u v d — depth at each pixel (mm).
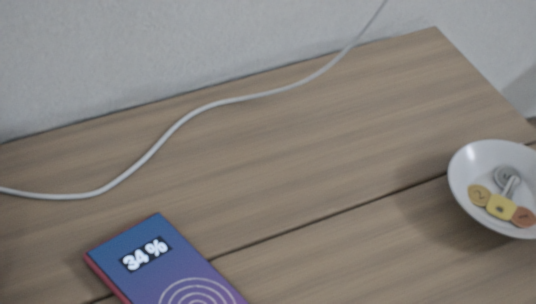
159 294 749
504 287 821
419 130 930
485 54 1184
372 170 886
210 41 919
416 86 972
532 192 889
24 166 823
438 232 849
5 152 829
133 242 777
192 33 899
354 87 956
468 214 869
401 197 870
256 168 864
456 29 1115
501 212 866
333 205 850
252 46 955
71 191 813
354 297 789
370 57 989
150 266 764
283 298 777
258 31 944
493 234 858
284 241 815
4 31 787
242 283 780
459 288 812
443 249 838
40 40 813
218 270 785
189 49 912
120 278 752
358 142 906
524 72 1262
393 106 947
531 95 1315
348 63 978
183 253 778
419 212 861
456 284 815
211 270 771
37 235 778
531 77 1281
